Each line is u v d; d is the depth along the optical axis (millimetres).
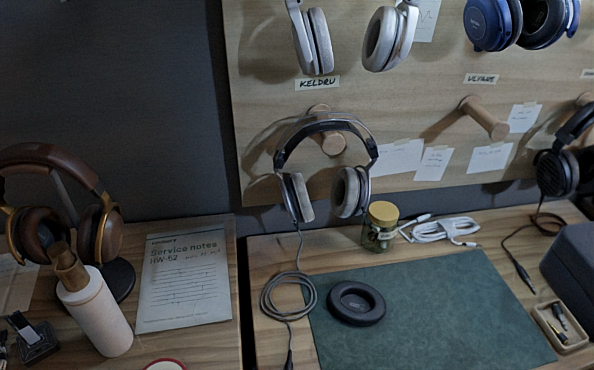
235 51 508
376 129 626
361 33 516
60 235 532
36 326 502
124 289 565
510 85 606
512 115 647
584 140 717
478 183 749
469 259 713
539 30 457
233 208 736
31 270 604
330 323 608
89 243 472
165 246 650
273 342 585
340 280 678
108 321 443
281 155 554
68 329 517
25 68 502
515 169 739
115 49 510
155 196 688
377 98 588
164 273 601
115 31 494
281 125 594
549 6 440
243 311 976
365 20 505
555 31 442
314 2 481
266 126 591
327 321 611
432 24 520
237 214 748
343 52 531
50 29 476
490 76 589
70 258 384
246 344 973
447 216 819
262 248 747
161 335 515
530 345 560
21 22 462
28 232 466
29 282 583
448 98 606
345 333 593
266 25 491
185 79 555
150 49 518
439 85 588
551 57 580
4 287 572
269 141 610
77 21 476
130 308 551
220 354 494
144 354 491
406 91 587
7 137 565
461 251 735
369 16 502
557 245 634
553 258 644
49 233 525
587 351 543
